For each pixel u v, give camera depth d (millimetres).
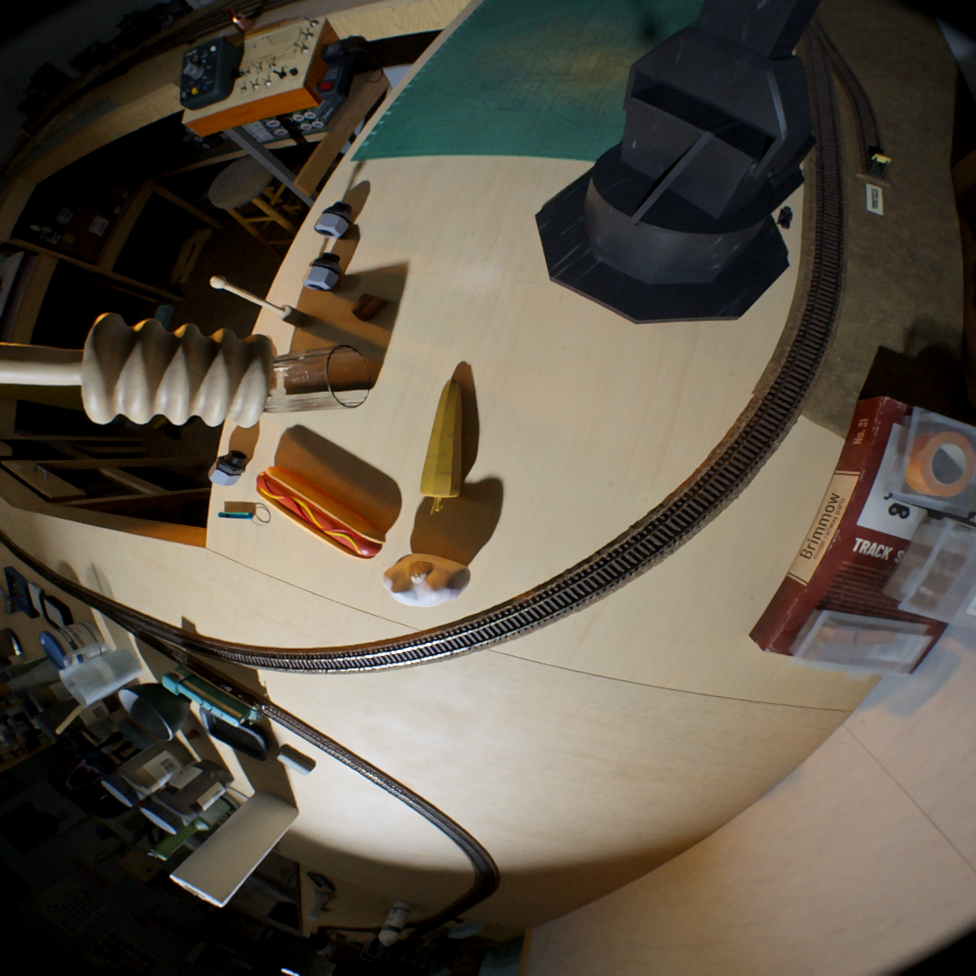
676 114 112
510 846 354
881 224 196
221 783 428
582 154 245
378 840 408
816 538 238
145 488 1062
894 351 216
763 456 251
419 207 285
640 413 272
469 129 261
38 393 912
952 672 174
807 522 251
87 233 957
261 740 380
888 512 208
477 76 246
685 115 111
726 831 275
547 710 314
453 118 261
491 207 273
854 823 159
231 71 340
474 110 256
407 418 309
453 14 275
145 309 1697
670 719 290
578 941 277
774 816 238
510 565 305
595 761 310
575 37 211
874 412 207
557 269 259
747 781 277
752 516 261
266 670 378
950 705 159
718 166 127
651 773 299
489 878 369
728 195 142
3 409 978
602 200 181
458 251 284
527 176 262
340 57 335
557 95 236
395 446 314
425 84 259
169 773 420
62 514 499
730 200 147
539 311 278
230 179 868
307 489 307
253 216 1480
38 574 524
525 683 315
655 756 296
